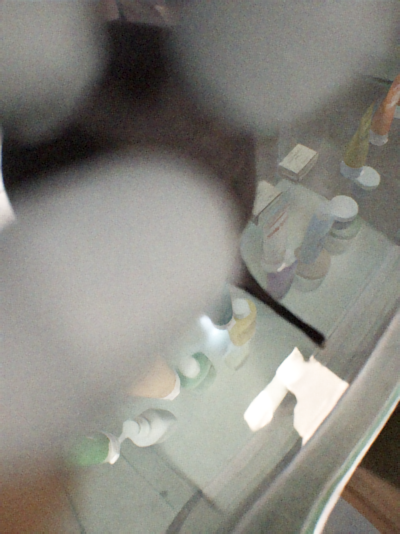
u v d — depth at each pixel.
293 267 0.489
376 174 0.642
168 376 0.292
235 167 0.081
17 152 0.068
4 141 0.071
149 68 0.064
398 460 0.282
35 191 0.070
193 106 0.069
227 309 0.314
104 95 0.062
